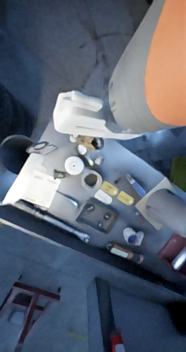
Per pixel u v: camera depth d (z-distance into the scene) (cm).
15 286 143.4
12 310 154.1
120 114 11.8
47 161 50.6
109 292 174.5
